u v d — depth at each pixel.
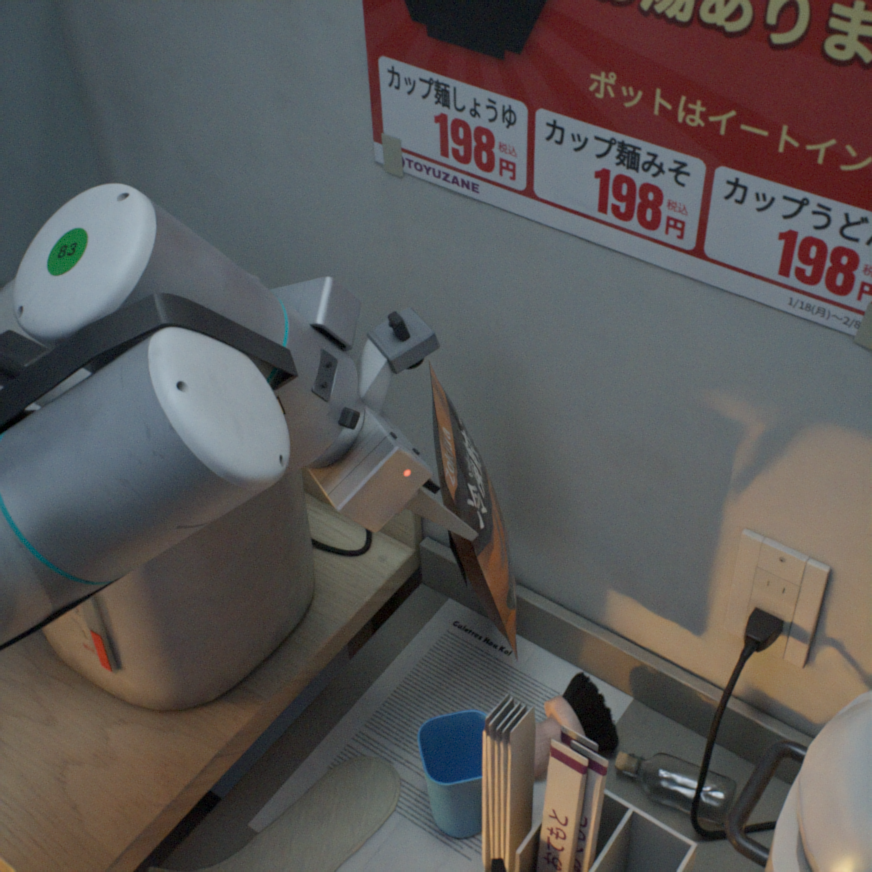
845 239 0.778
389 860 1.056
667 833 0.956
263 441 0.659
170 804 1.043
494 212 0.938
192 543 0.977
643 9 0.769
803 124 0.750
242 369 0.680
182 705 1.091
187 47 1.034
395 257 1.033
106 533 0.647
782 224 0.798
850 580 0.944
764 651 1.048
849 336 0.818
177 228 0.693
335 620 1.177
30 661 1.149
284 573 1.102
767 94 0.753
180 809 1.057
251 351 0.700
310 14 0.933
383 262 1.045
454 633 1.227
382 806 1.089
